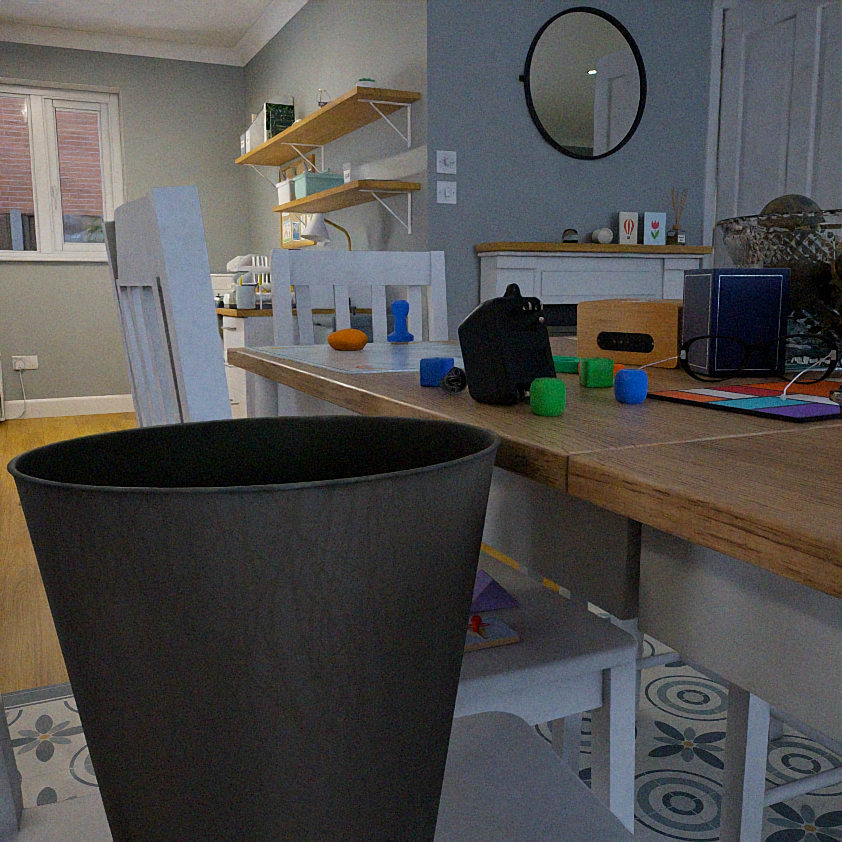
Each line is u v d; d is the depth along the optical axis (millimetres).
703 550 455
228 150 5741
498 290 3285
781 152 3509
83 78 5308
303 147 4397
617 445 494
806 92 3368
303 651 400
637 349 979
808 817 1344
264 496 379
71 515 388
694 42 3703
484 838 595
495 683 844
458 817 619
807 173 3389
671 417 598
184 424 550
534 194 3466
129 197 5516
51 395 5479
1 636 2051
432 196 3275
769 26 3530
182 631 389
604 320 1011
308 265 1855
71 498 385
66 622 414
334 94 4135
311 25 4379
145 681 398
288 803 413
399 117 3453
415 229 3385
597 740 946
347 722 417
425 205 3286
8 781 596
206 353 681
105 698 412
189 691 396
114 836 451
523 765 686
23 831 604
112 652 400
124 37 5311
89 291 5491
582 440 511
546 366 671
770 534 343
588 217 3593
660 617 490
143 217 733
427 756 461
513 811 626
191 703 397
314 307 3642
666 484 400
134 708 405
